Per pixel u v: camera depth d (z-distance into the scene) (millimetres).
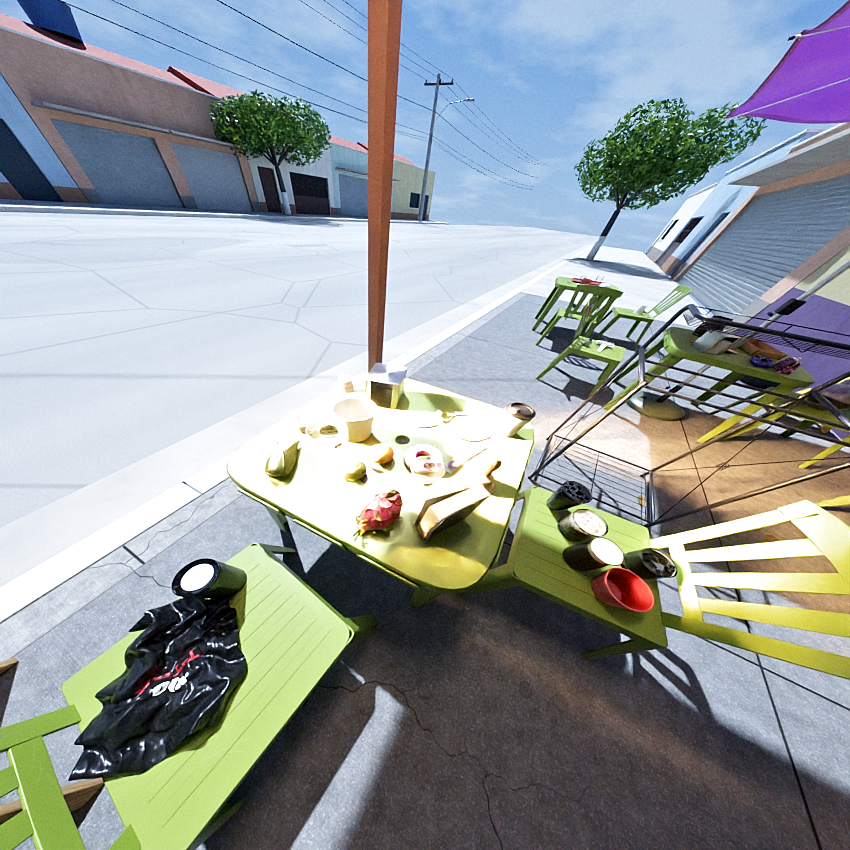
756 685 882
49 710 704
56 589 904
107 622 851
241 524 1136
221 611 590
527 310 4208
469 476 678
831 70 1143
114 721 447
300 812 623
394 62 821
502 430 814
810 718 832
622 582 713
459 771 690
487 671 846
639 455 1734
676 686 861
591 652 849
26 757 398
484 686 819
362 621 749
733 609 591
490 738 739
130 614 872
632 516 1358
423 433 812
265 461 672
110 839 577
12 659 759
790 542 594
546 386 2337
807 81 1211
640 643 672
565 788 685
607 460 1668
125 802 414
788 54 1088
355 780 664
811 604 1102
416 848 602
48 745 662
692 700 839
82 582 926
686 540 760
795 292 3506
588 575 748
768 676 904
